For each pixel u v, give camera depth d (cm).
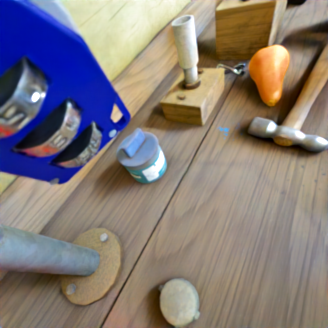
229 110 35.1
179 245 23.7
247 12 35.8
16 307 25.4
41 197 30.1
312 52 37.5
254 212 23.3
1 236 13.7
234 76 40.7
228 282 20.0
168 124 38.0
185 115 34.6
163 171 30.4
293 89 33.3
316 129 27.4
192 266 21.9
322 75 30.2
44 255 16.8
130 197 30.3
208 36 55.9
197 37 57.8
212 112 36.2
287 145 26.5
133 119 42.7
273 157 26.9
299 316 17.0
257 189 24.9
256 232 22.0
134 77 39.9
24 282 27.2
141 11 39.2
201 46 53.5
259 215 22.9
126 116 5.1
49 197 31.3
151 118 40.9
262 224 22.3
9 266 14.4
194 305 18.1
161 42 44.1
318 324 16.4
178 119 36.7
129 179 32.6
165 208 27.7
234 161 28.4
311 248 19.6
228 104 36.1
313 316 16.7
